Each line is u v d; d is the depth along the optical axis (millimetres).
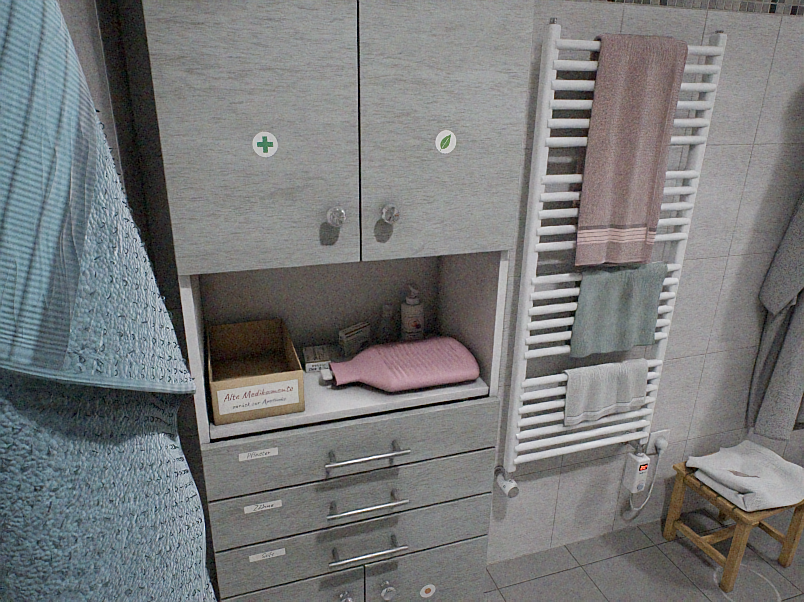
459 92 928
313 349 1291
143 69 1080
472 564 1315
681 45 1321
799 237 1666
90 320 263
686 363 1823
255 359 1281
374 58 868
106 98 833
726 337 1841
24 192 237
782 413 1814
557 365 1655
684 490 1884
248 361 1271
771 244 1762
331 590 1206
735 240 1709
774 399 1819
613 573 1820
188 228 866
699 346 1815
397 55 877
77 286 258
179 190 844
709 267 1713
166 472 337
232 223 884
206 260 891
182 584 351
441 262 1375
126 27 1049
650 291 1546
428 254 1009
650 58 1289
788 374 1785
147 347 295
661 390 1829
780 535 1859
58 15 248
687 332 1777
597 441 1703
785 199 1716
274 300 1295
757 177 1652
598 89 1287
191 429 1361
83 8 731
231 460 1025
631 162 1354
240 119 838
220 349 1265
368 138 906
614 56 1267
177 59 786
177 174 836
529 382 1533
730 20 1446
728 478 1712
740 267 1754
